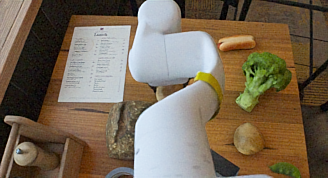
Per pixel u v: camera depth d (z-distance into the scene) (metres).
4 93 0.641
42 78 0.868
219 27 0.845
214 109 0.315
